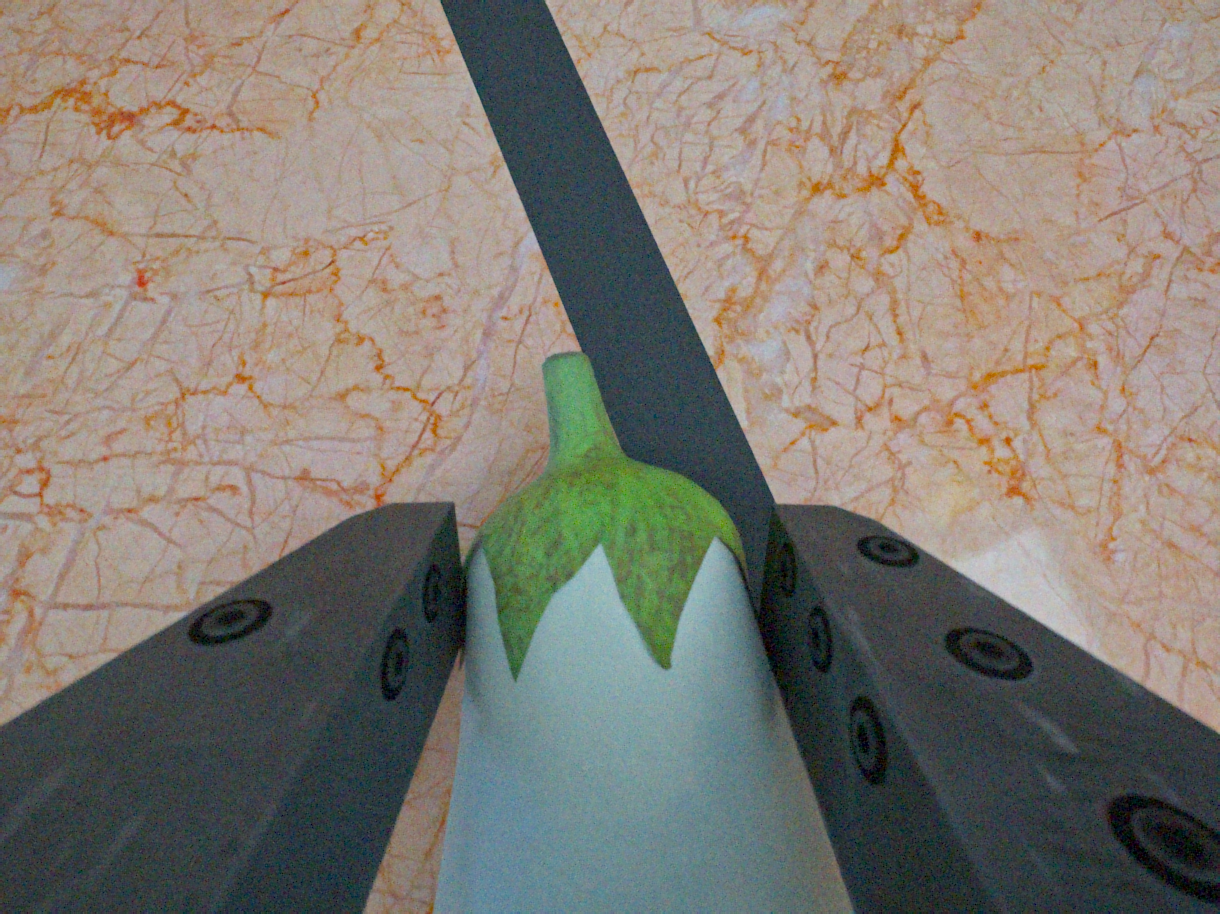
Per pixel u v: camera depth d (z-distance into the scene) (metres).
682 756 0.072
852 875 0.062
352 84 0.161
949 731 0.053
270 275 0.147
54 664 0.124
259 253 0.148
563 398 0.106
